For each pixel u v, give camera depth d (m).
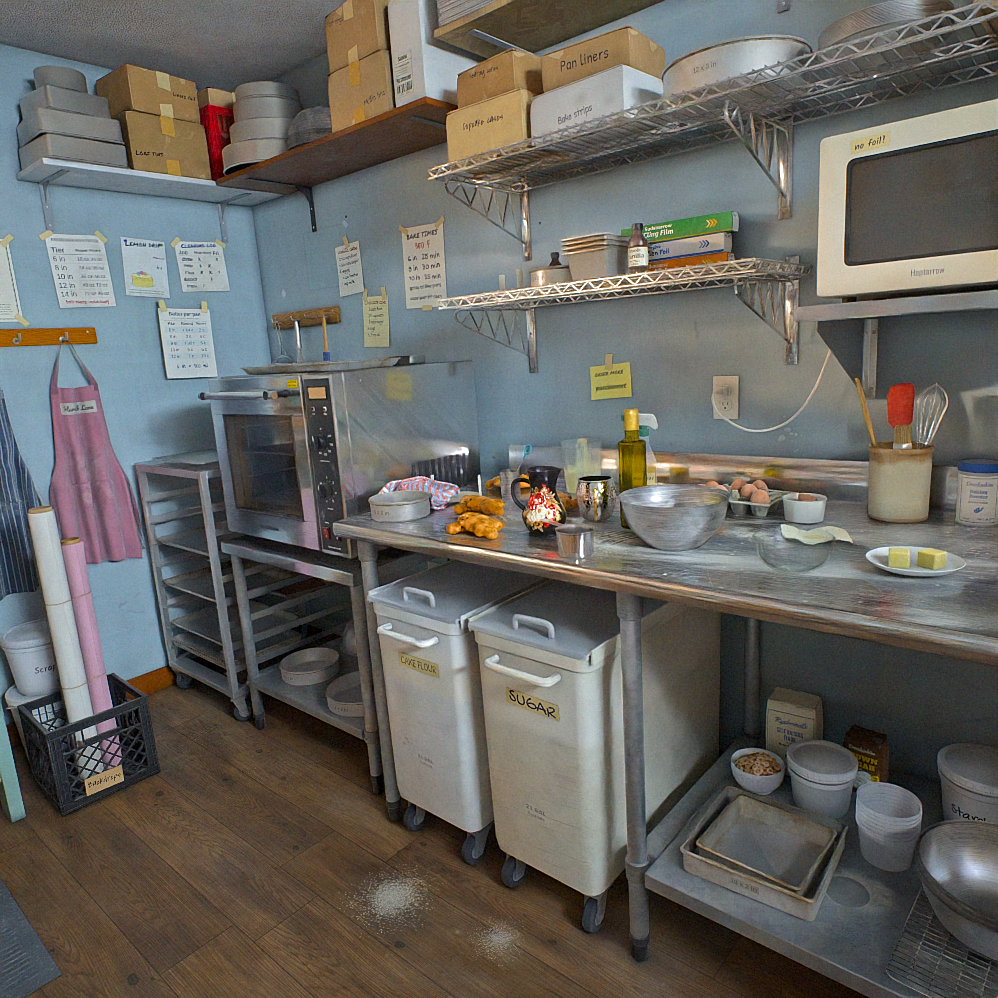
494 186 2.298
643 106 1.553
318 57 2.714
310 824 2.086
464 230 2.413
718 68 1.464
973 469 1.451
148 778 2.376
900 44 1.306
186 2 2.246
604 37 1.667
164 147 2.615
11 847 2.071
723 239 1.778
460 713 1.754
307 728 2.631
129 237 2.802
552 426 2.331
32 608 2.652
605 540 1.545
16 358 2.550
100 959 1.654
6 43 2.441
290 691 2.468
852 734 1.674
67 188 2.627
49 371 2.631
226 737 2.605
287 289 3.122
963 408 1.586
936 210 1.213
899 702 1.794
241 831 2.075
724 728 2.132
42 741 2.199
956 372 1.582
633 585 1.309
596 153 1.947
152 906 1.807
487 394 2.487
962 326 1.558
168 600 2.940
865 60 1.393
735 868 1.427
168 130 2.620
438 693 1.786
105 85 2.592
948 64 1.487
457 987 1.521
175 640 2.925
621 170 2.004
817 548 1.392
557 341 2.255
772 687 2.008
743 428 1.819
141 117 2.548
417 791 1.931
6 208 2.491
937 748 1.757
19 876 1.948
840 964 1.240
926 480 1.509
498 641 1.602
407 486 2.004
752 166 1.776
